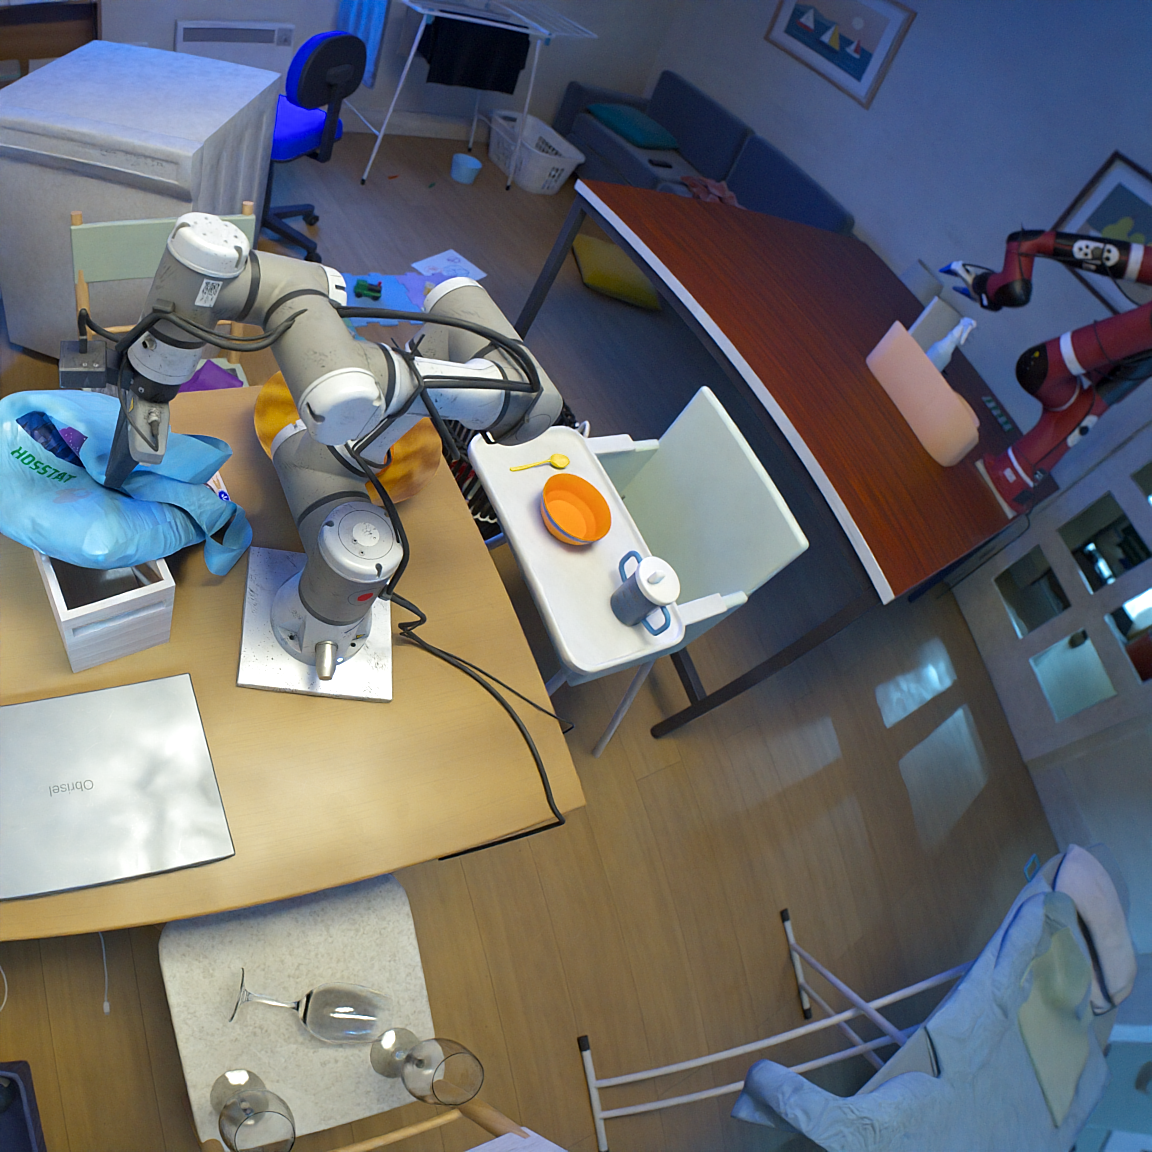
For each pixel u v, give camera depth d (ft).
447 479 3.209
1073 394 2.115
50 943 3.942
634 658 2.554
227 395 3.492
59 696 2.476
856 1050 1.798
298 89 6.009
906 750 4.265
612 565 2.882
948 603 5.313
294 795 2.337
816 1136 1.062
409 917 2.826
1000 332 4.228
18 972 3.813
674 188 8.017
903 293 4.807
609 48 9.435
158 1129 3.203
